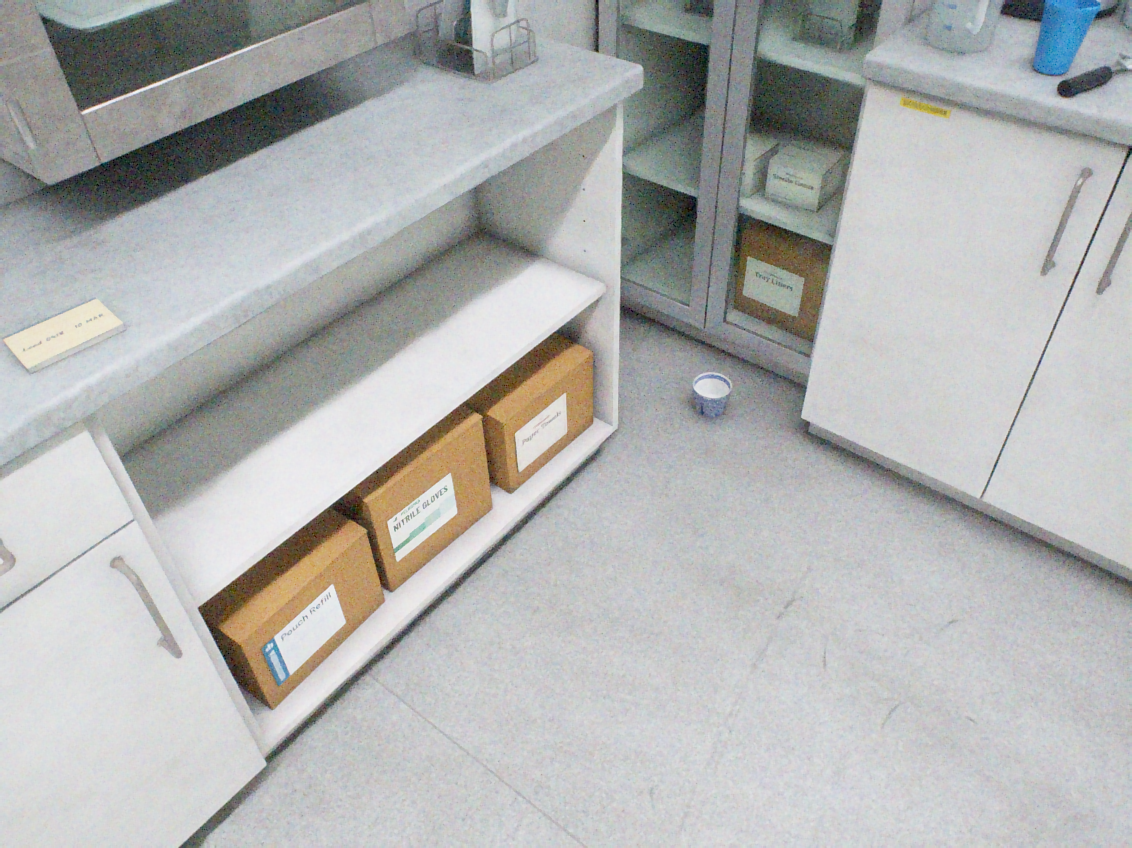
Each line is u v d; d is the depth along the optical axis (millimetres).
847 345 1808
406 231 1717
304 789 1523
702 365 2296
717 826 1462
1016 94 1332
